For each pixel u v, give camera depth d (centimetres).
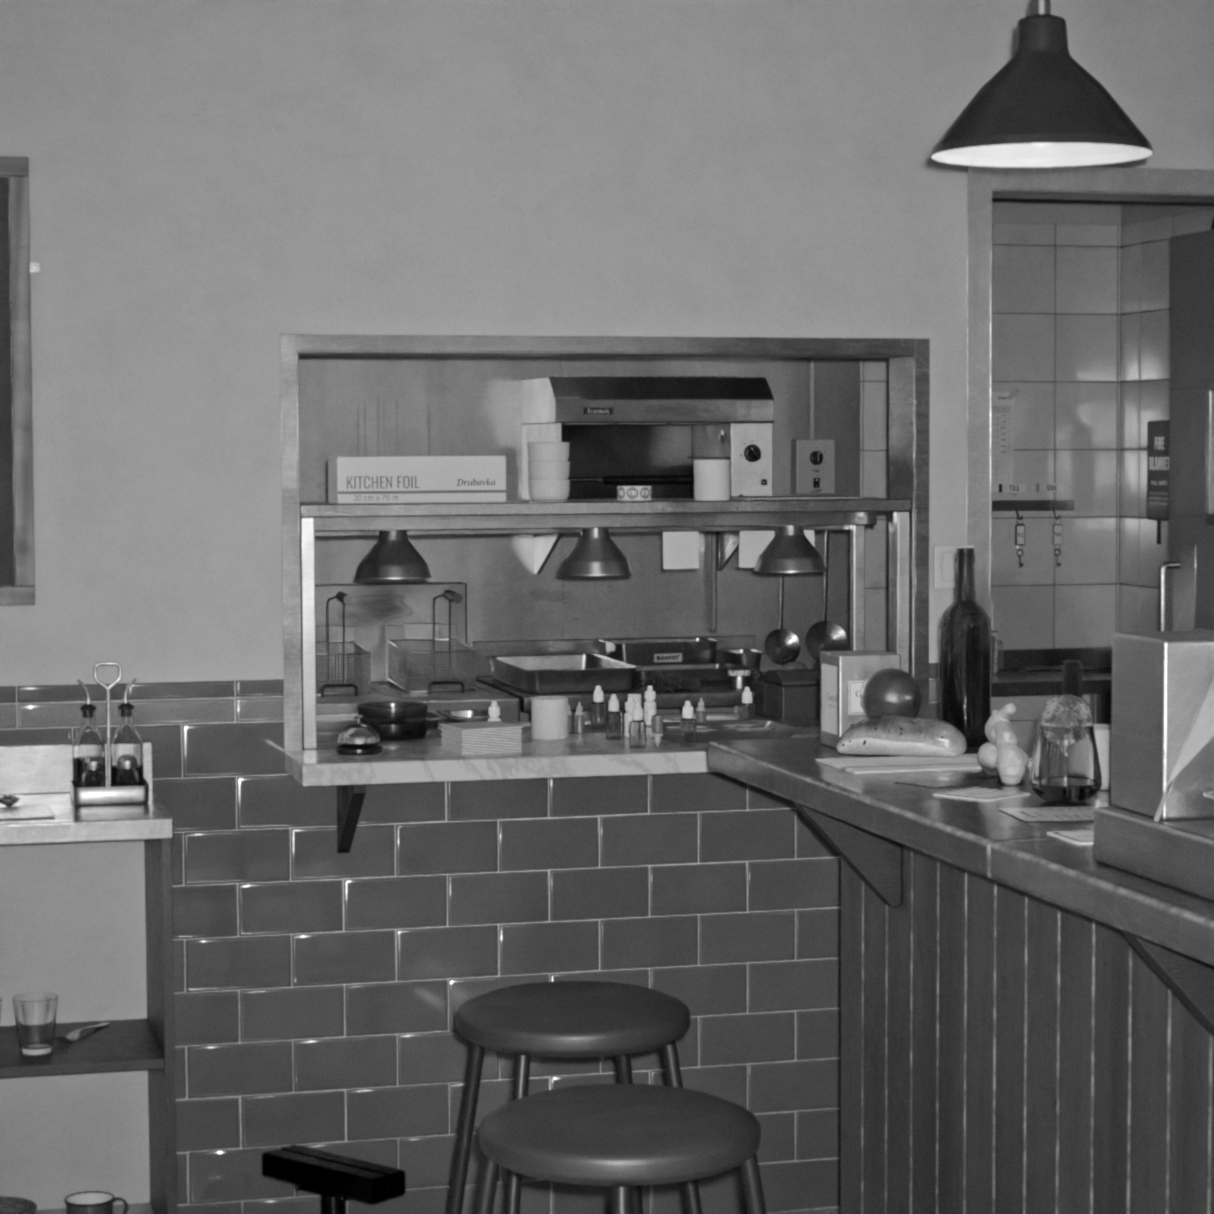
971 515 546.6
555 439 733.3
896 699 399.2
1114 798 294.6
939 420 543.9
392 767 495.4
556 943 529.9
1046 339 810.7
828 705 412.0
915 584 544.4
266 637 512.4
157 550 506.4
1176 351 650.5
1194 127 554.4
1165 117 552.7
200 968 512.6
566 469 541.0
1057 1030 345.5
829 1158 546.9
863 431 798.0
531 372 771.8
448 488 526.8
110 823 465.1
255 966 515.2
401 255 514.9
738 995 539.9
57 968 504.1
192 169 504.1
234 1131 516.0
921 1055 392.5
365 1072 521.7
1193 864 272.2
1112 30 548.7
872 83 536.5
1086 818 329.2
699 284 529.9
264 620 512.1
